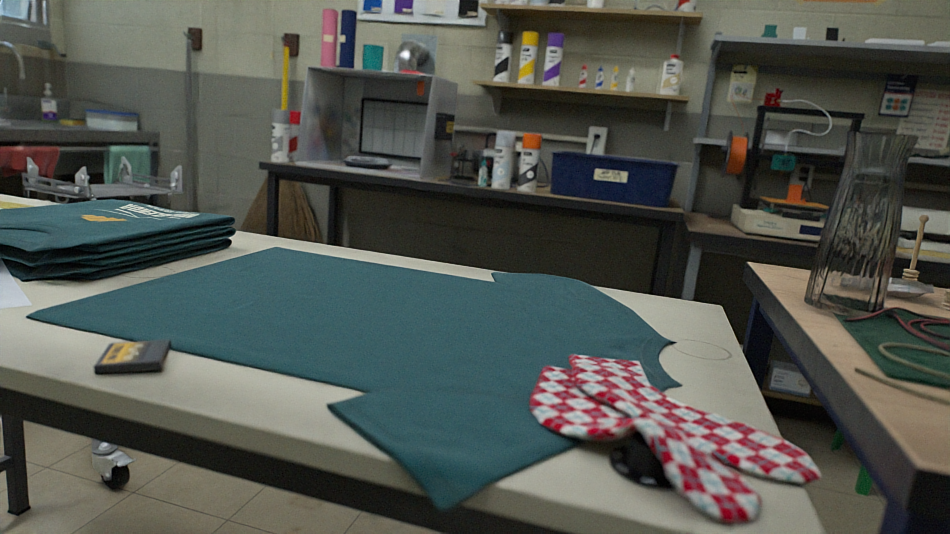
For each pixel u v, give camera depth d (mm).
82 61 3297
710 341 843
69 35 3289
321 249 1185
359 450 481
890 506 432
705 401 639
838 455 2305
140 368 574
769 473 492
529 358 700
